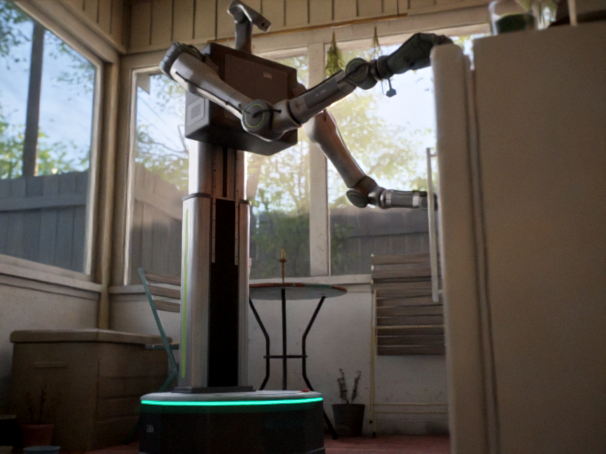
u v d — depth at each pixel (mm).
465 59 1076
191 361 2245
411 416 3497
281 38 4109
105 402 3045
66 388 2990
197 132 2267
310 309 3740
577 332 946
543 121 1014
